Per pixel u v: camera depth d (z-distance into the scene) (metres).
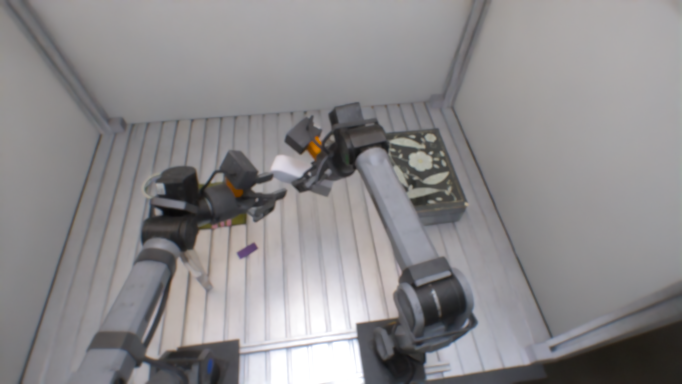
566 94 0.752
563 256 0.809
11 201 0.816
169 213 0.638
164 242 0.565
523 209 0.944
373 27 1.058
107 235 0.993
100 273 0.932
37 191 0.897
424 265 0.471
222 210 0.694
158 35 0.990
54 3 0.888
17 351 0.792
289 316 0.885
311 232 1.016
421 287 0.460
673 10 0.525
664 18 0.539
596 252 0.713
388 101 1.305
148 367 0.813
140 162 1.152
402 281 0.490
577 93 0.722
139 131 1.210
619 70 0.623
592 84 0.683
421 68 1.204
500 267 0.973
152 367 0.625
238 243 0.991
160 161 1.142
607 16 0.636
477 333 0.875
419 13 1.041
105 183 1.089
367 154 0.570
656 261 0.589
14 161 0.835
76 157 1.062
